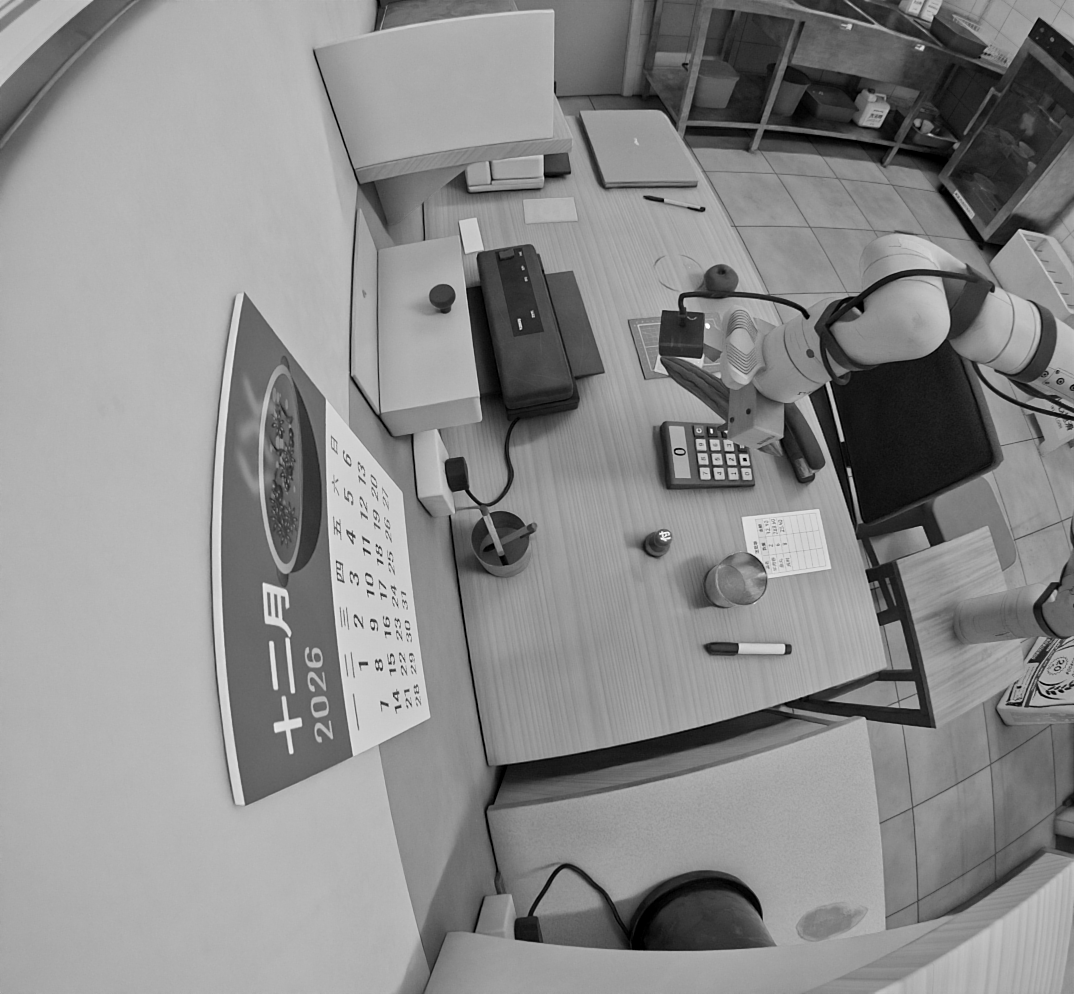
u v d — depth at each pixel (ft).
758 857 1.802
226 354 0.615
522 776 2.522
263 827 0.480
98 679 0.310
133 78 0.350
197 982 0.259
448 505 2.012
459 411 1.523
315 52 0.986
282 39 0.775
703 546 2.592
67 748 0.252
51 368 0.300
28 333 0.270
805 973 0.571
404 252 1.626
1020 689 4.194
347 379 1.213
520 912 1.741
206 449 0.556
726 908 1.496
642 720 2.319
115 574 0.362
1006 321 0.967
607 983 0.694
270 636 0.606
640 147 3.514
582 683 2.380
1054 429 5.176
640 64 7.046
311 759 0.625
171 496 0.471
